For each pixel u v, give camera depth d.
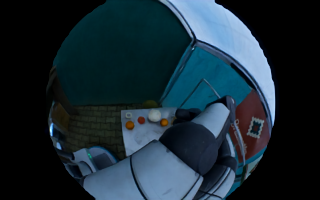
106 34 0.388
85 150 0.263
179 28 0.567
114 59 0.707
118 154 0.860
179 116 0.111
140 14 0.324
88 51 0.411
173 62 1.063
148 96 1.555
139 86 1.258
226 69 0.486
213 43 0.480
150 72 1.101
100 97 1.092
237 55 0.268
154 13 0.342
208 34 0.411
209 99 0.760
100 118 1.092
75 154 0.155
